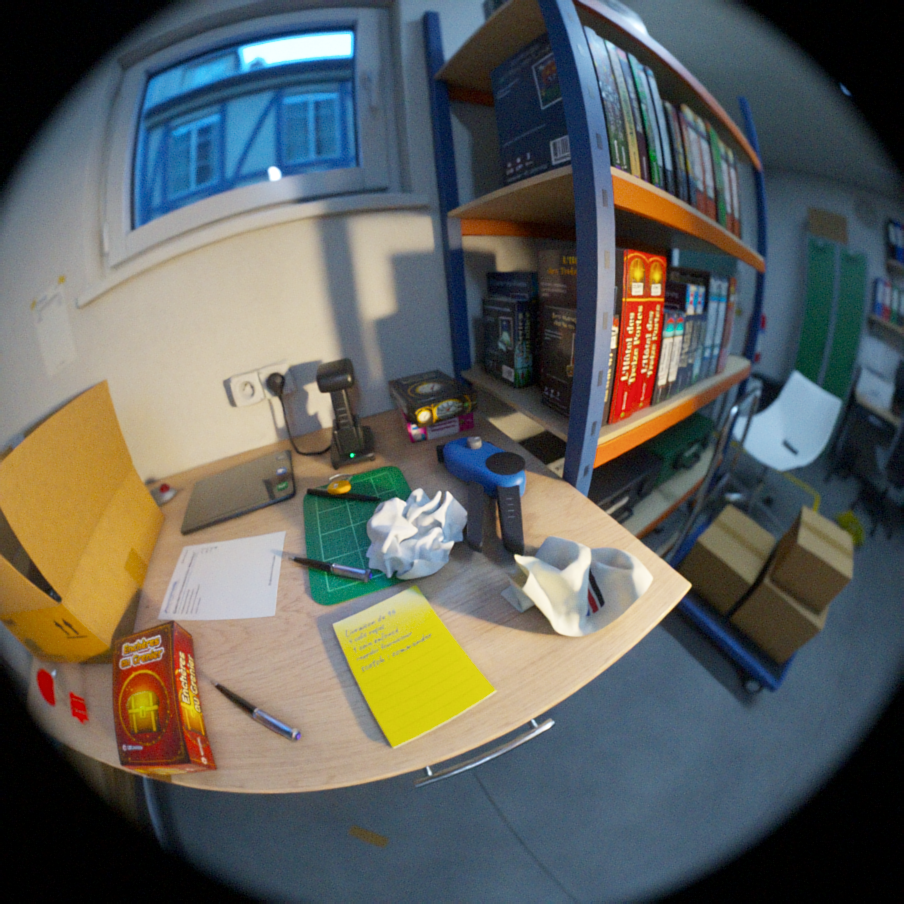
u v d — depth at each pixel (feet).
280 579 1.062
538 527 1.261
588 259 0.994
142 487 1.191
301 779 0.385
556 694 0.643
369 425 2.241
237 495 1.518
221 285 1.518
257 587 1.009
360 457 1.779
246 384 1.796
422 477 1.645
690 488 2.742
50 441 0.457
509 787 1.514
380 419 2.314
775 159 2.714
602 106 0.718
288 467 1.759
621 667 2.509
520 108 1.005
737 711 1.395
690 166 1.019
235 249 1.461
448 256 2.021
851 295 2.374
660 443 2.801
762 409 6.307
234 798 0.890
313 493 1.522
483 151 1.813
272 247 1.577
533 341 1.911
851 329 2.676
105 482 0.833
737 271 4.272
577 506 1.341
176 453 1.768
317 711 0.605
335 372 1.631
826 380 3.766
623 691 2.238
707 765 1.004
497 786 1.540
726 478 2.861
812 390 2.707
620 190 0.859
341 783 0.402
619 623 0.810
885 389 1.983
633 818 0.815
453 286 2.117
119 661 0.414
